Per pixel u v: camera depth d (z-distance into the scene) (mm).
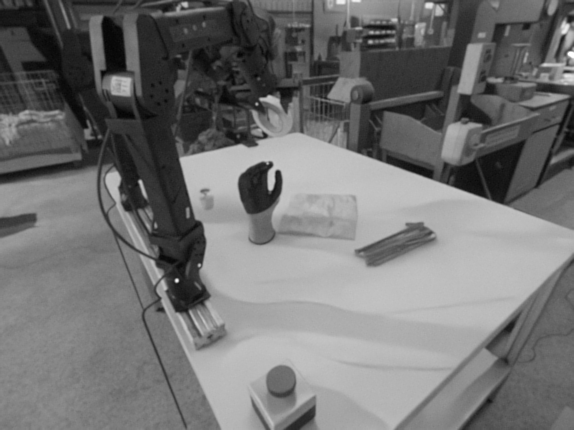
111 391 1249
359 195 1040
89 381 1287
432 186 1088
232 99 813
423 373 495
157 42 416
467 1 2212
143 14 373
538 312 925
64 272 1894
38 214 2533
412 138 1615
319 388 478
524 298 628
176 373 1310
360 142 1810
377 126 2000
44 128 3188
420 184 1104
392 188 1081
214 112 4370
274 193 788
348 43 4936
